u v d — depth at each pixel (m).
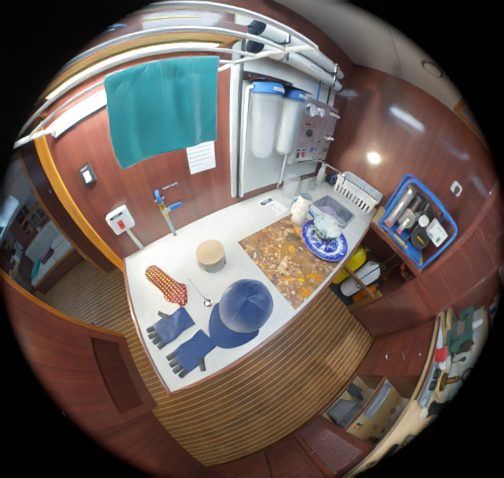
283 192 0.882
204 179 0.559
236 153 0.544
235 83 0.304
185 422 0.458
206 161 0.503
